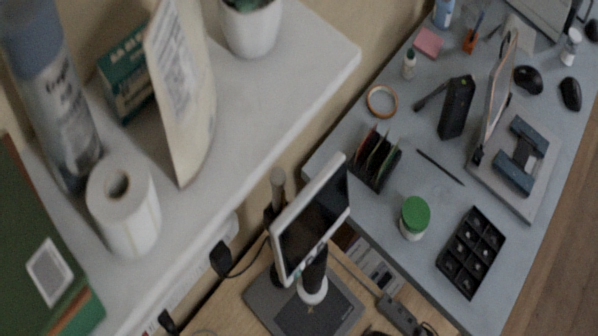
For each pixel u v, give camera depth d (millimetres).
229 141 569
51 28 401
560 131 1307
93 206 462
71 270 425
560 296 1922
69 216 521
